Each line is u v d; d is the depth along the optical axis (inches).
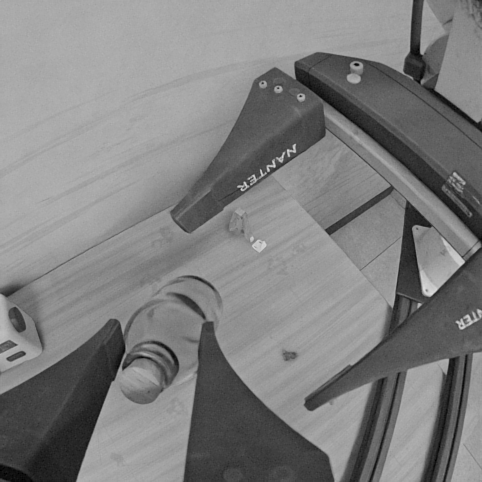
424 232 20.70
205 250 20.45
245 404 3.36
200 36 13.81
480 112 3.86
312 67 5.25
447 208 4.34
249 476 2.46
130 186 19.03
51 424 2.87
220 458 2.64
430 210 4.49
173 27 12.61
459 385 15.97
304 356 17.68
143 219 22.24
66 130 13.41
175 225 21.15
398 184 4.88
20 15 8.18
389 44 22.81
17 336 13.38
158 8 11.42
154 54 13.21
